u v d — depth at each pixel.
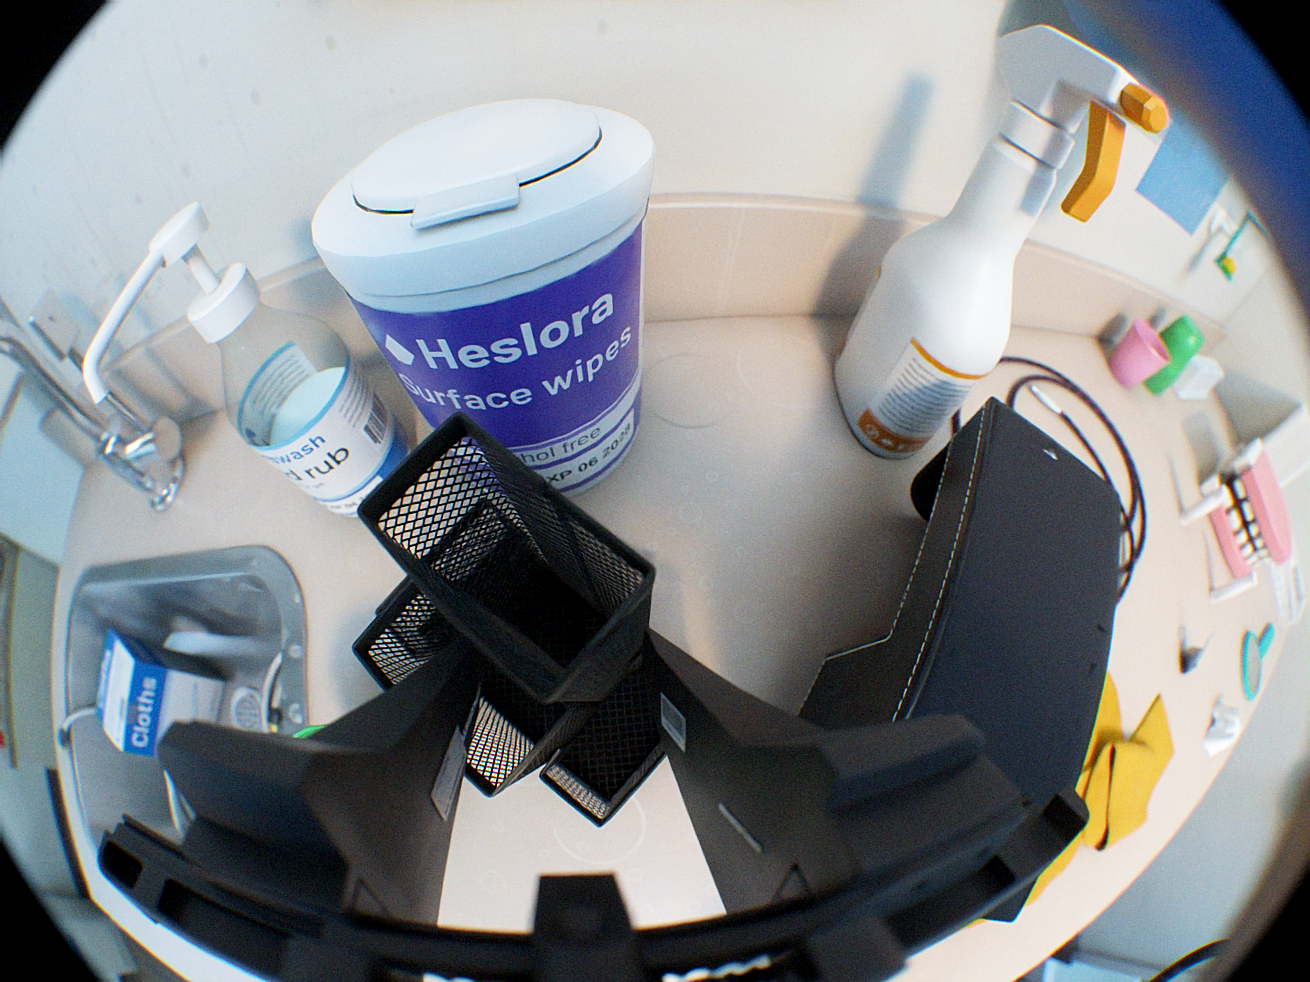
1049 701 0.117
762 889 0.058
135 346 0.192
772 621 0.237
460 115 0.127
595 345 0.167
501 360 0.148
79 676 0.160
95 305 0.139
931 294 0.188
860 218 0.253
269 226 0.185
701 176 0.237
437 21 0.118
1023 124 0.105
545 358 0.155
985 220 0.150
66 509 0.304
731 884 0.068
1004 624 0.129
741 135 0.213
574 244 0.120
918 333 0.203
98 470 0.247
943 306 0.184
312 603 0.224
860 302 0.328
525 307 0.132
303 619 0.216
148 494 0.221
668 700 0.099
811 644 0.232
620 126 0.135
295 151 0.151
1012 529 0.145
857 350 0.266
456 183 0.102
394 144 0.117
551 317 0.141
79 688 0.155
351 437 0.197
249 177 0.149
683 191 0.246
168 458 0.209
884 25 0.138
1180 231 0.223
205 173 0.128
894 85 0.175
